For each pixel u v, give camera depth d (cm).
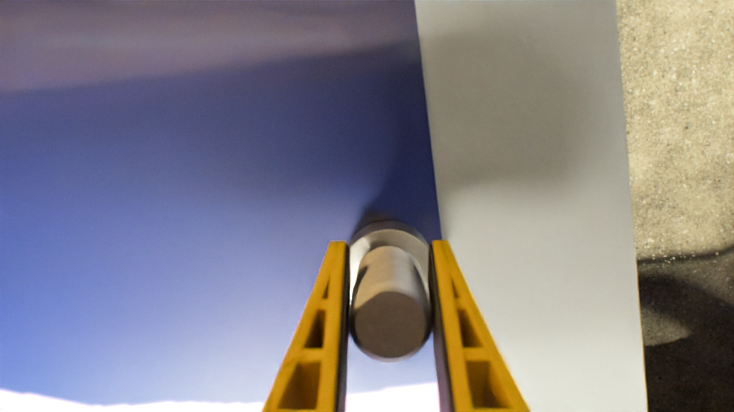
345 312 13.8
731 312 79.9
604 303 20.6
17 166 20.4
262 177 20.3
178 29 19.8
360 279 15.6
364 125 20.0
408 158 20.1
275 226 20.5
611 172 20.0
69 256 20.8
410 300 13.9
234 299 20.8
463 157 20.1
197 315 20.9
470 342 13.6
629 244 20.3
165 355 21.1
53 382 21.3
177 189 20.4
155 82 20.0
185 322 20.9
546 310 20.6
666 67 76.4
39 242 20.7
